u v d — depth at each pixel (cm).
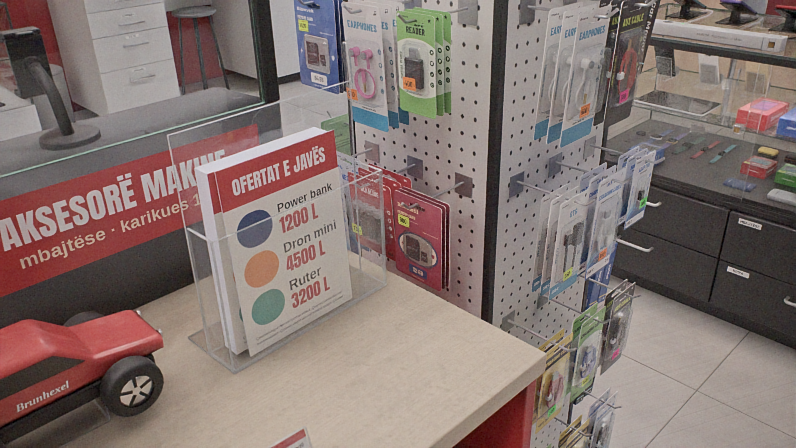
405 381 68.2
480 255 98.9
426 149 99.5
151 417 64.6
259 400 66.3
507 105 88.7
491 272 98.9
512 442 78.1
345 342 74.1
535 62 90.1
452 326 76.2
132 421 64.2
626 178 102.3
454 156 95.8
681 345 229.3
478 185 94.4
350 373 69.5
